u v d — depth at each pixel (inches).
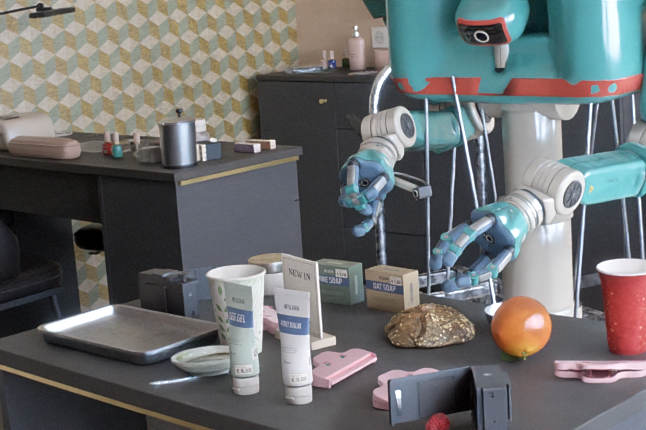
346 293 79.21
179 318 75.58
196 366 65.98
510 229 70.77
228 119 214.84
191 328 74.96
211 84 211.57
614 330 65.92
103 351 71.39
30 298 155.44
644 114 81.18
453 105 91.94
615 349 66.20
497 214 70.88
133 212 151.31
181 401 63.61
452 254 69.48
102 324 77.78
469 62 84.14
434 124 88.14
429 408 57.60
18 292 152.34
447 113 90.27
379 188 79.75
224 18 212.37
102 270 198.68
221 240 150.84
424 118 87.10
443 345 69.66
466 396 58.23
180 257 146.91
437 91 85.01
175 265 147.82
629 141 81.76
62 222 191.08
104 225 155.49
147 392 65.26
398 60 86.01
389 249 200.43
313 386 64.73
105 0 194.85
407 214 196.79
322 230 209.26
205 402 63.27
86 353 72.54
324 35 220.29
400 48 85.68
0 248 148.03
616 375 62.19
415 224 196.08
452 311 71.58
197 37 208.59
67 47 190.62
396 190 197.41
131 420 82.72
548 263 85.89
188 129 147.07
